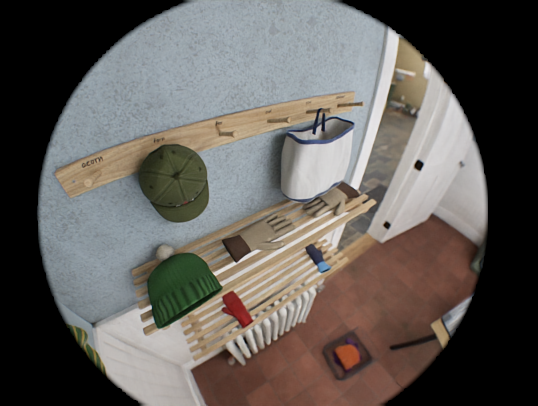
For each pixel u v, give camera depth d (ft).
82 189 1.243
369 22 1.697
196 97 1.393
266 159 2.115
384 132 15.428
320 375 4.546
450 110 3.927
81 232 1.460
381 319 5.442
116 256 1.781
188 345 3.852
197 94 1.384
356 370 4.547
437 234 7.588
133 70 1.077
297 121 1.951
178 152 1.173
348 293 6.105
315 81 1.853
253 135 1.778
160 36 1.036
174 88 1.278
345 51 1.807
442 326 3.037
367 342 4.764
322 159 1.917
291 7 1.299
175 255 1.897
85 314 1.931
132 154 1.319
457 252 6.854
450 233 7.574
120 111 1.175
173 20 1.009
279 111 1.772
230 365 4.806
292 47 1.526
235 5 1.122
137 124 1.282
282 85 1.701
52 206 1.212
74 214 1.353
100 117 1.124
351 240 7.635
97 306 1.975
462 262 6.501
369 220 8.361
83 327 1.859
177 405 2.924
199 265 1.813
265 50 1.436
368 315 5.559
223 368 4.753
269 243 2.008
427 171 5.297
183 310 1.594
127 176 1.445
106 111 1.126
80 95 0.971
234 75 1.439
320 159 1.911
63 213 1.294
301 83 1.788
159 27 0.995
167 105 1.319
